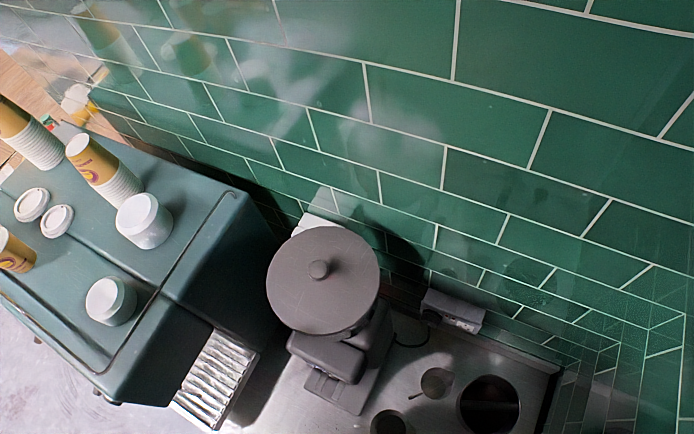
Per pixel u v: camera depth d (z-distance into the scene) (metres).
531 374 1.003
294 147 0.644
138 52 0.611
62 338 0.666
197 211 0.769
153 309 0.672
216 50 0.514
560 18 0.273
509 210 0.511
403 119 0.463
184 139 0.840
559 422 0.815
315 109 0.528
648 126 0.307
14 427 2.004
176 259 0.719
